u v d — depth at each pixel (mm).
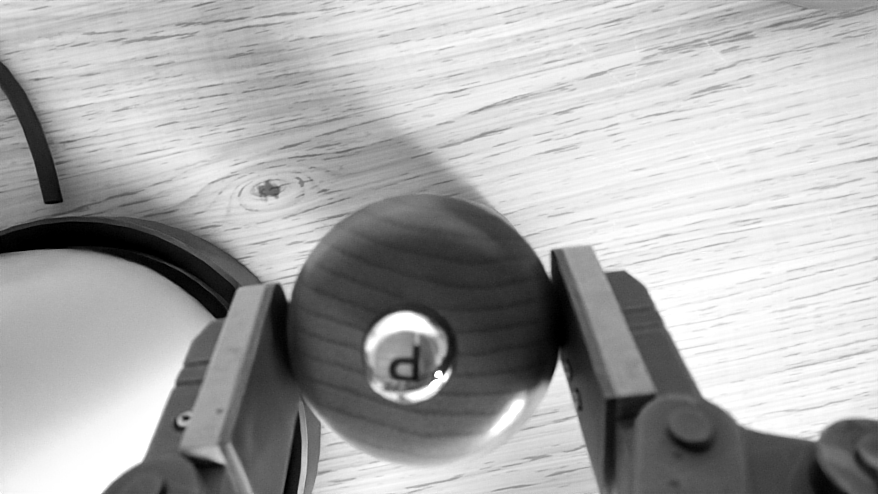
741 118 258
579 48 261
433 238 101
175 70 272
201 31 271
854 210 256
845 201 256
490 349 100
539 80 262
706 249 260
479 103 264
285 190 271
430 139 266
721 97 258
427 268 101
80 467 153
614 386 83
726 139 258
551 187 263
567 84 262
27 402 151
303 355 103
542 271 107
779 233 258
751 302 260
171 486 77
